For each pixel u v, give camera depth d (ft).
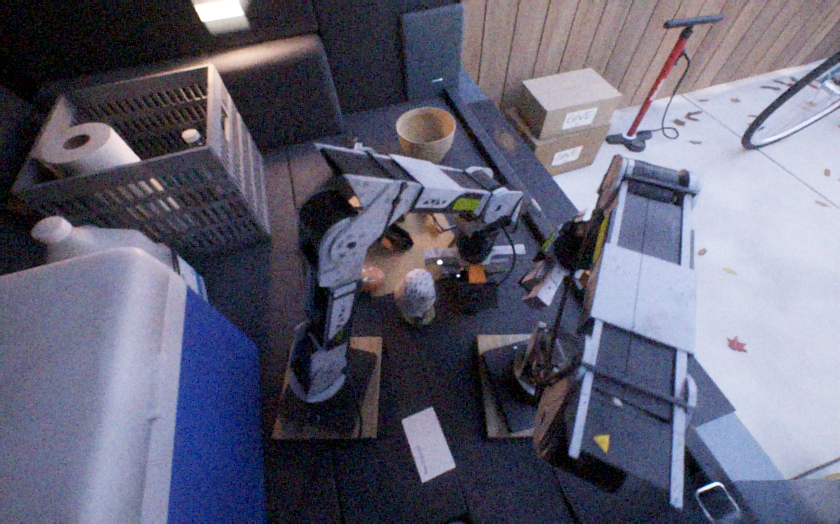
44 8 2.393
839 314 4.268
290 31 2.950
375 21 3.133
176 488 1.178
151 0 2.528
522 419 1.873
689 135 6.305
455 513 1.733
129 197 2.140
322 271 1.132
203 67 2.595
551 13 4.758
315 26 2.979
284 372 2.172
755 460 1.820
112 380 1.078
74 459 0.952
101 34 2.591
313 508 1.769
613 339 0.791
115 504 0.943
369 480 1.827
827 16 6.423
